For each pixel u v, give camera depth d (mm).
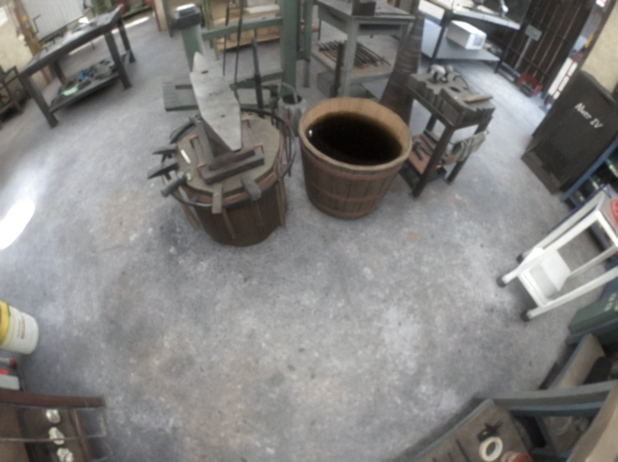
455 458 771
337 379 1094
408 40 1276
